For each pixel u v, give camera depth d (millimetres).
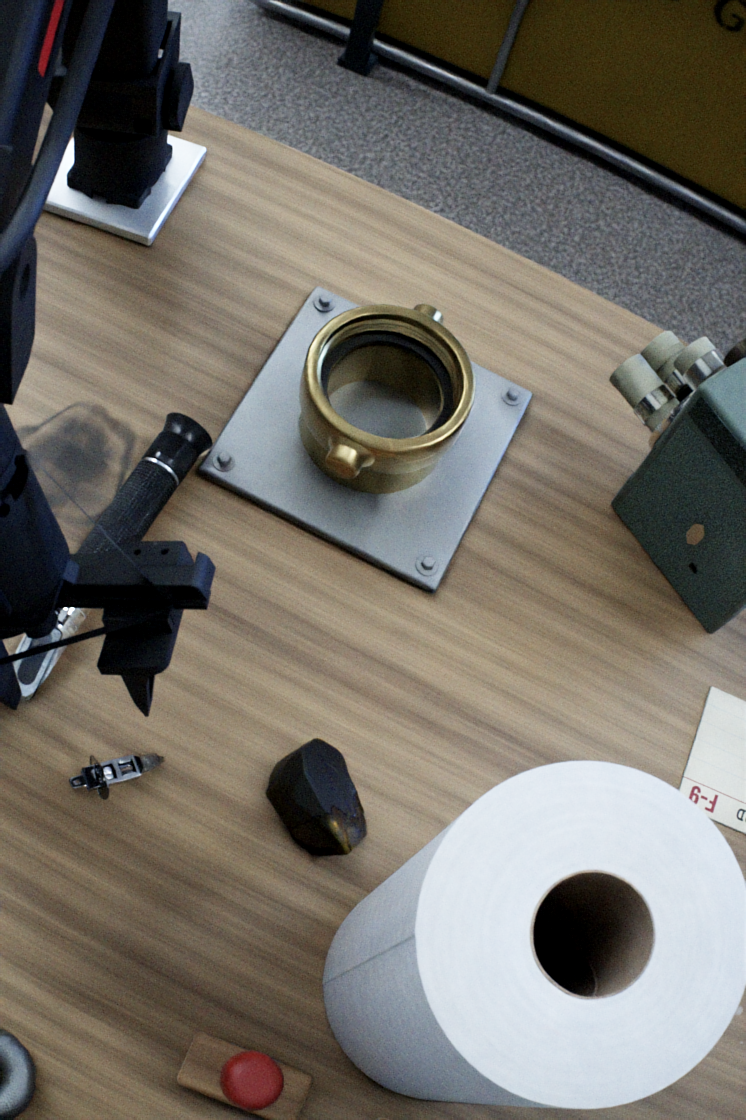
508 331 778
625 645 704
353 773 647
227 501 697
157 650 487
